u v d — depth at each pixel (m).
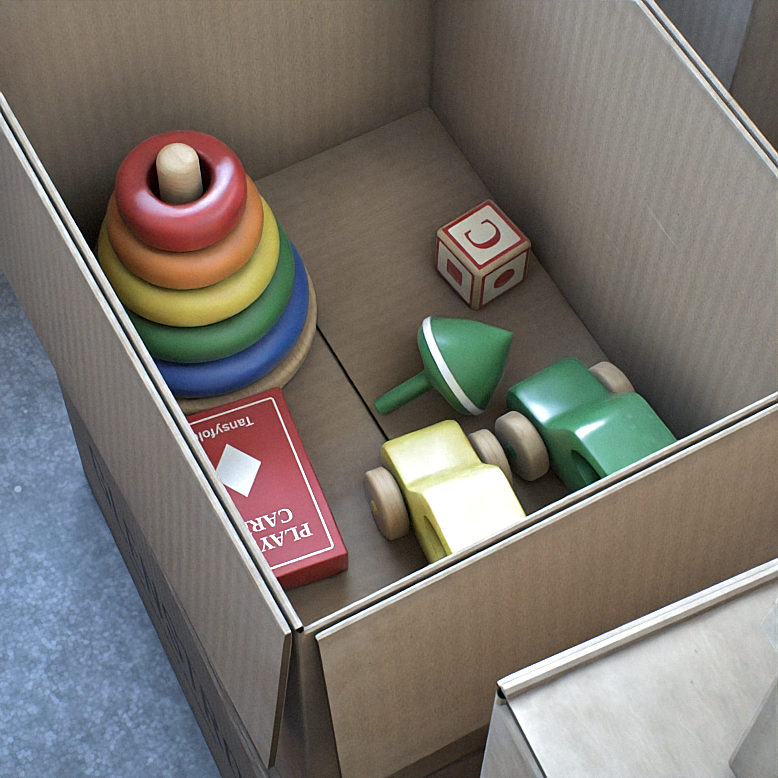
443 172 0.950
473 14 0.863
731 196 0.707
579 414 0.820
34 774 1.030
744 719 0.382
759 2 0.777
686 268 0.770
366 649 0.604
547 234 0.897
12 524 1.107
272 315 0.843
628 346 0.864
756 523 0.686
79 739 1.040
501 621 0.638
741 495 0.661
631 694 0.384
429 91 0.961
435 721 0.670
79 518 1.109
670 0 0.844
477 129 0.922
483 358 0.843
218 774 1.031
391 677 0.627
